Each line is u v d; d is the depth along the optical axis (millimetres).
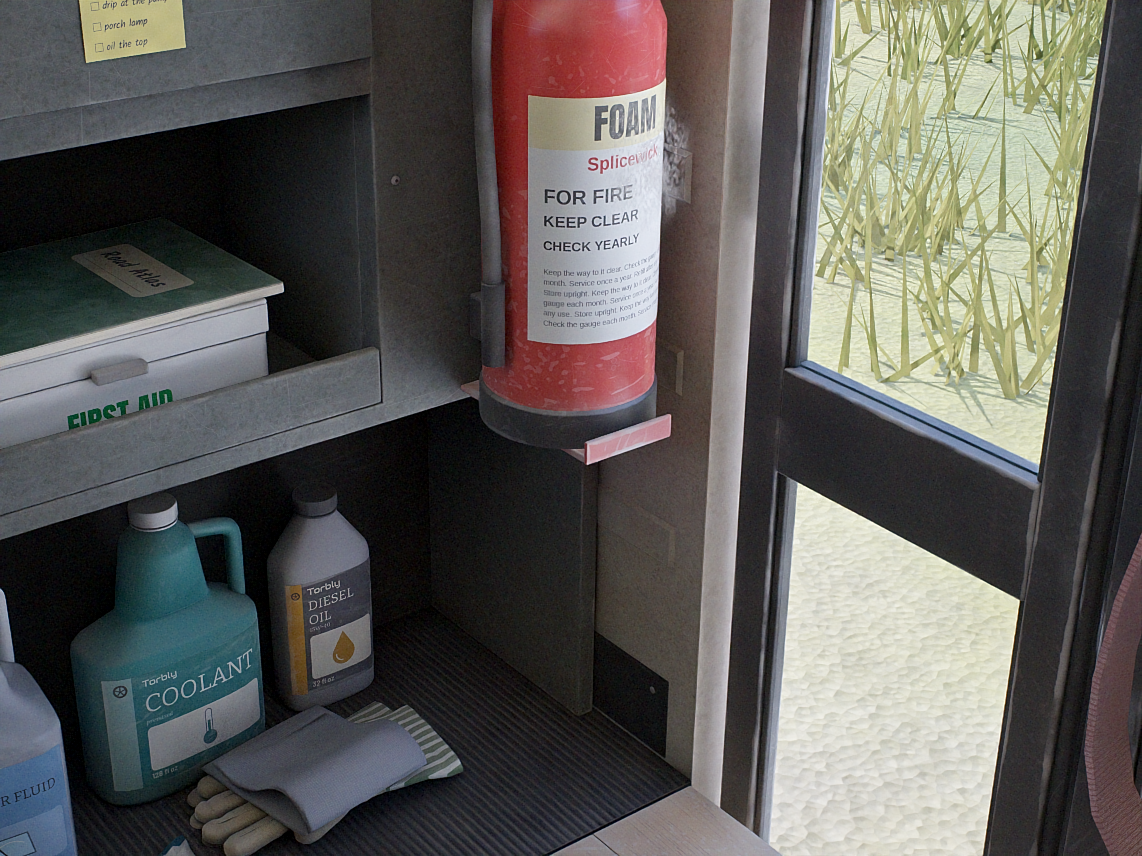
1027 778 1389
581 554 1736
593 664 1808
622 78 1325
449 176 1471
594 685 1817
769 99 1420
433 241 1485
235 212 1642
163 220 1587
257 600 1851
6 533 1333
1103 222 1195
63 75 1220
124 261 1493
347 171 1456
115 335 1369
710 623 1654
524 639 1864
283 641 1785
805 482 1508
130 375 1377
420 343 1515
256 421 1438
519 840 1643
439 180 1466
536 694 1856
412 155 1440
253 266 1486
